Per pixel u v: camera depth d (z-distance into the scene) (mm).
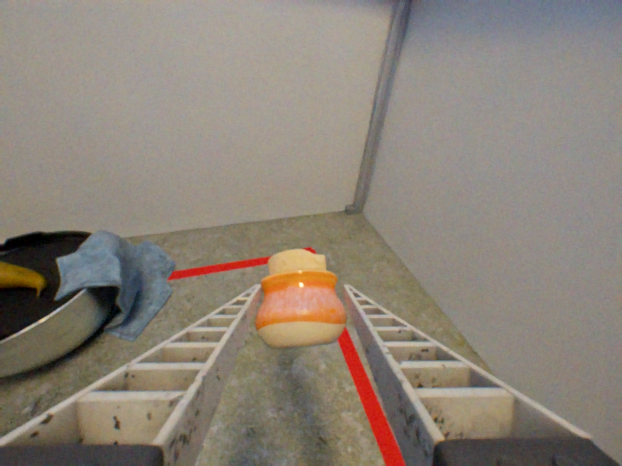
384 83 570
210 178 621
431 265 526
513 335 370
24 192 520
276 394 370
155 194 605
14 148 469
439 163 468
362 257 638
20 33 383
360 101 609
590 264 274
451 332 472
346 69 554
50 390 360
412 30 493
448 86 427
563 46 273
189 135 544
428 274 539
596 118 255
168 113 507
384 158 649
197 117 527
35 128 460
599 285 269
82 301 360
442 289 503
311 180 714
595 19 247
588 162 265
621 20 231
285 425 340
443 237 482
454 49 406
